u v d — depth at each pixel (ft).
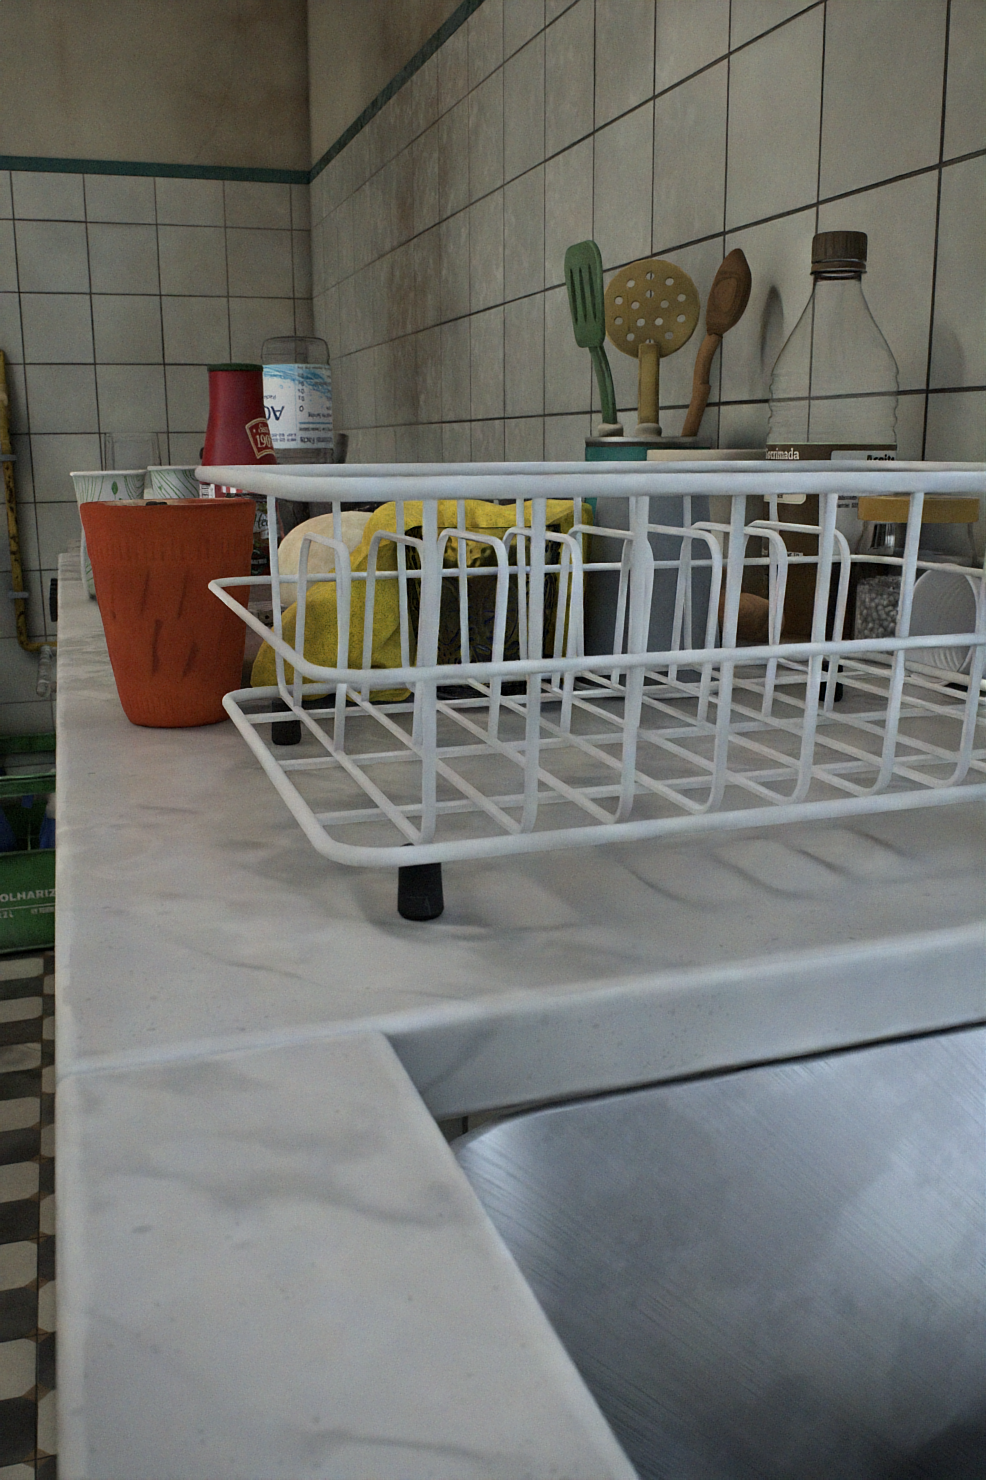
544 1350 0.612
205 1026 0.963
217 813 1.526
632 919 1.178
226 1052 0.934
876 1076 1.139
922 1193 1.180
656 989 1.044
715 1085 1.083
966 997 1.156
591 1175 1.058
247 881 1.286
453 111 5.913
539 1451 0.549
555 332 4.938
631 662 1.148
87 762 1.777
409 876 1.168
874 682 2.346
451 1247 0.694
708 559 2.109
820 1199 1.141
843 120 3.062
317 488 1.032
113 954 1.100
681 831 1.216
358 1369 0.600
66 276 8.835
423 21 6.336
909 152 2.838
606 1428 0.565
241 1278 0.667
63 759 1.797
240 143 9.035
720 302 3.356
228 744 1.881
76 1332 0.625
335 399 8.895
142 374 9.144
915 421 2.906
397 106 6.817
